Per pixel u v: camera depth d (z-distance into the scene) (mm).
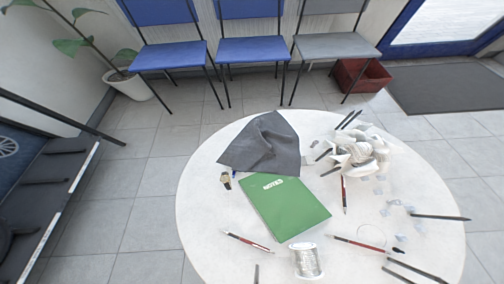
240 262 339
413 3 1112
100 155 1089
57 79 1015
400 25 1250
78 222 855
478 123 1113
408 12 1165
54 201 733
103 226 839
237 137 522
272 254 345
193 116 1260
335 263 332
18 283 576
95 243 797
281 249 349
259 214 390
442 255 332
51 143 924
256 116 571
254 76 1523
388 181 423
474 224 778
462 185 883
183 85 1489
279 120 556
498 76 1376
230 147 499
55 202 731
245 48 957
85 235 819
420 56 1542
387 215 367
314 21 1076
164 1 874
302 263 295
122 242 795
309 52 892
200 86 1470
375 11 1103
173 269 727
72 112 1080
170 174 990
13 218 698
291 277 322
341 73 1334
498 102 1209
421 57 1554
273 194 405
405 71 1466
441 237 350
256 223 380
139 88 1253
